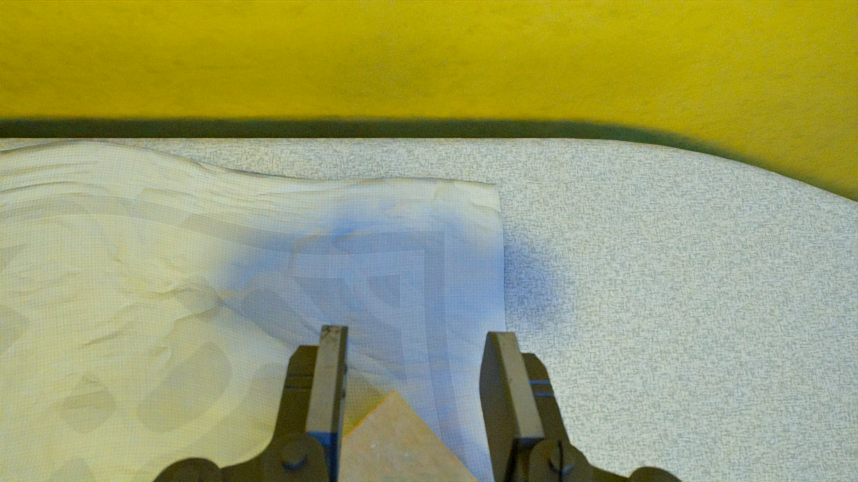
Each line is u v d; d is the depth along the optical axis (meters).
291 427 0.127
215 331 0.245
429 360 0.251
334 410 0.127
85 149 0.267
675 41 0.296
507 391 0.136
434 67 0.307
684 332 0.264
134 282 0.251
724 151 0.416
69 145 0.267
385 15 0.268
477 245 0.267
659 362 0.259
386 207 0.271
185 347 0.244
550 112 0.355
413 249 0.266
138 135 0.359
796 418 0.256
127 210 0.261
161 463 0.230
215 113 0.339
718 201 0.287
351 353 0.249
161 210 0.262
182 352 0.243
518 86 0.327
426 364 0.250
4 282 0.247
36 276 0.248
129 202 0.262
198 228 0.261
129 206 0.261
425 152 0.282
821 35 0.296
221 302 0.249
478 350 0.253
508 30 0.282
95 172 0.265
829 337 0.269
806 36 0.297
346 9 0.263
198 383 0.239
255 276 0.255
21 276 0.248
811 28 0.291
